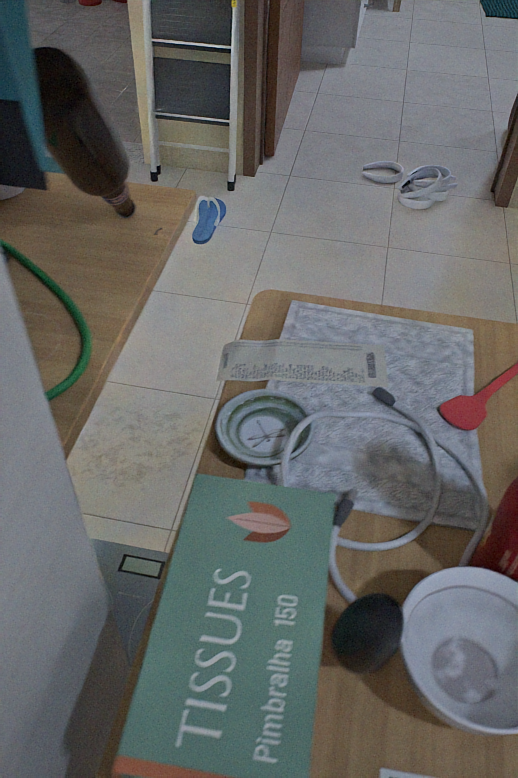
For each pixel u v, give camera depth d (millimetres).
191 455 1572
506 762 460
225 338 1864
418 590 487
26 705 401
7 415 320
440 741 468
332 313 790
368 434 660
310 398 692
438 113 2939
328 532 499
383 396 681
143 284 633
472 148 2711
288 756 392
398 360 736
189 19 2113
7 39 292
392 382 711
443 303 1997
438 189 2381
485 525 582
